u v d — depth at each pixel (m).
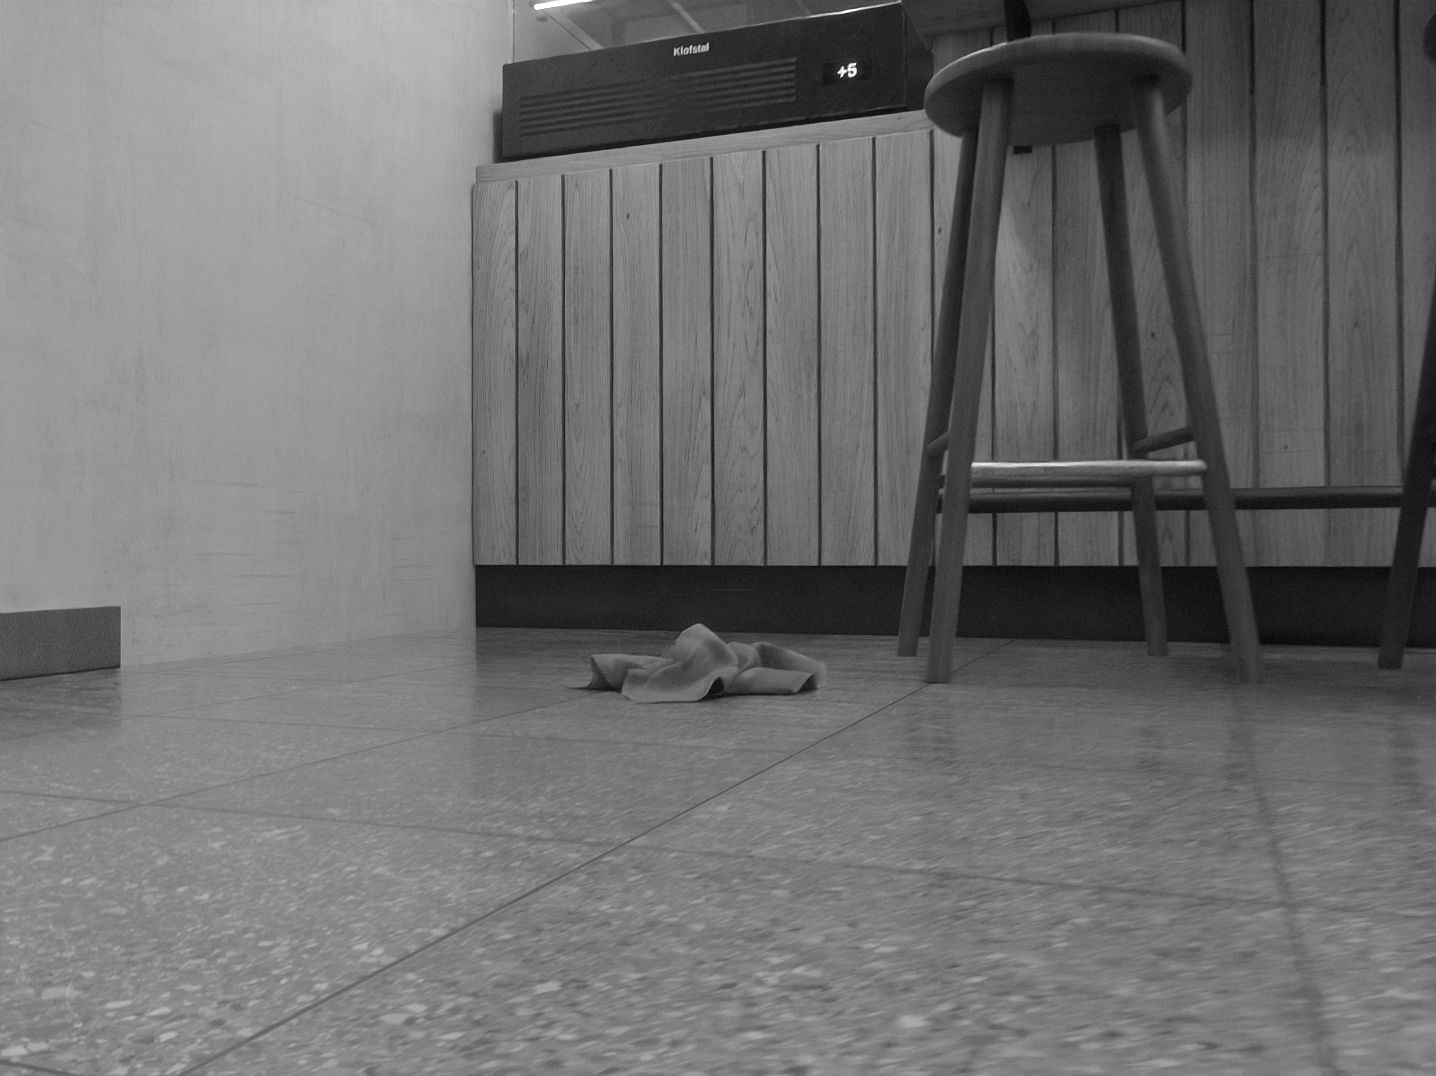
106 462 1.640
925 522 1.744
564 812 0.736
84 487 1.607
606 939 0.498
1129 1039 0.395
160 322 1.727
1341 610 1.936
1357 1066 0.374
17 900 0.556
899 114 2.187
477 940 0.497
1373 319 1.911
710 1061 0.379
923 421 2.150
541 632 2.298
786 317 2.238
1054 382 2.086
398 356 2.244
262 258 1.918
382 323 2.200
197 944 0.493
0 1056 0.385
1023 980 0.449
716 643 1.337
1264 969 0.460
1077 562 2.059
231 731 1.068
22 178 1.525
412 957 0.477
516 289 2.438
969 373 1.464
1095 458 2.051
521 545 2.421
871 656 1.772
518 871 0.603
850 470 2.194
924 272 2.153
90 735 1.048
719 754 0.940
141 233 1.697
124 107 1.672
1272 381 1.959
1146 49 1.458
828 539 2.207
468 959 0.474
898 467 2.165
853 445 2.193
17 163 1.519
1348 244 1.924
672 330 2.315
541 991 0.440
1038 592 2.096
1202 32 2.000
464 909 0.540
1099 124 1.674
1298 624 1.957
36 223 1.543
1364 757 0.916
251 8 1.900
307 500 2.010
